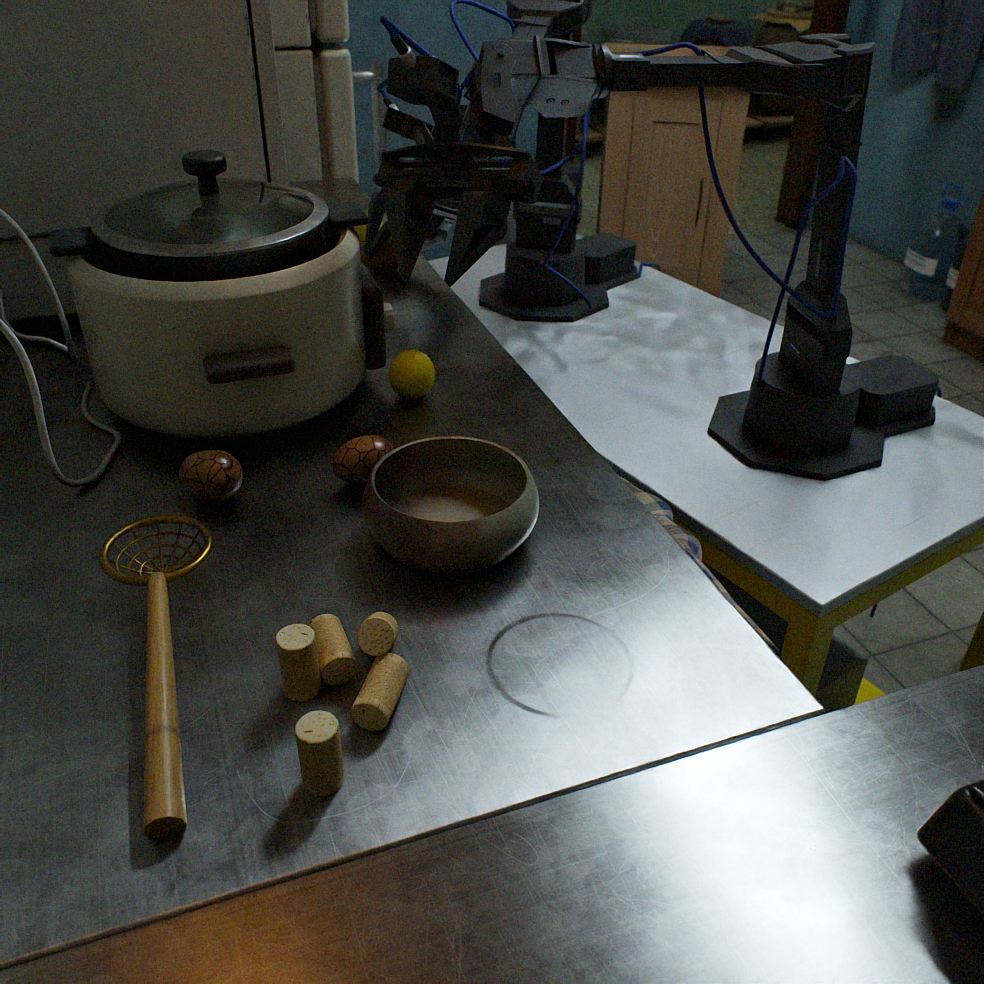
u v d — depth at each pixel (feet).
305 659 1.865
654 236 9.991
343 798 1.727
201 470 2.421
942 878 1.609
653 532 2.423
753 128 16.907
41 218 3.194
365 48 9.972
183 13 3.029
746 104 9.177
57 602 2.164
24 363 2.308
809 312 3.540
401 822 1.686
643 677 1.993
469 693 1.948
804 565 3.136
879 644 6.205
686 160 9.538
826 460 3.632
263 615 2.137
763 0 17.255
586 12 4.112
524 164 2.597
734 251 12.387
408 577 2.257
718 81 2.939
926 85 11.211
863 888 1.591
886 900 1.573
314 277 2.559
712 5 16.961
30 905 1.543
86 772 1.767
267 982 1.444
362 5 9.745
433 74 2.446
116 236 2.521
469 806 1.717
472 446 2.493
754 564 3.166
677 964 1.477
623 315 4.827
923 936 1.522
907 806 1.731
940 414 4.010
